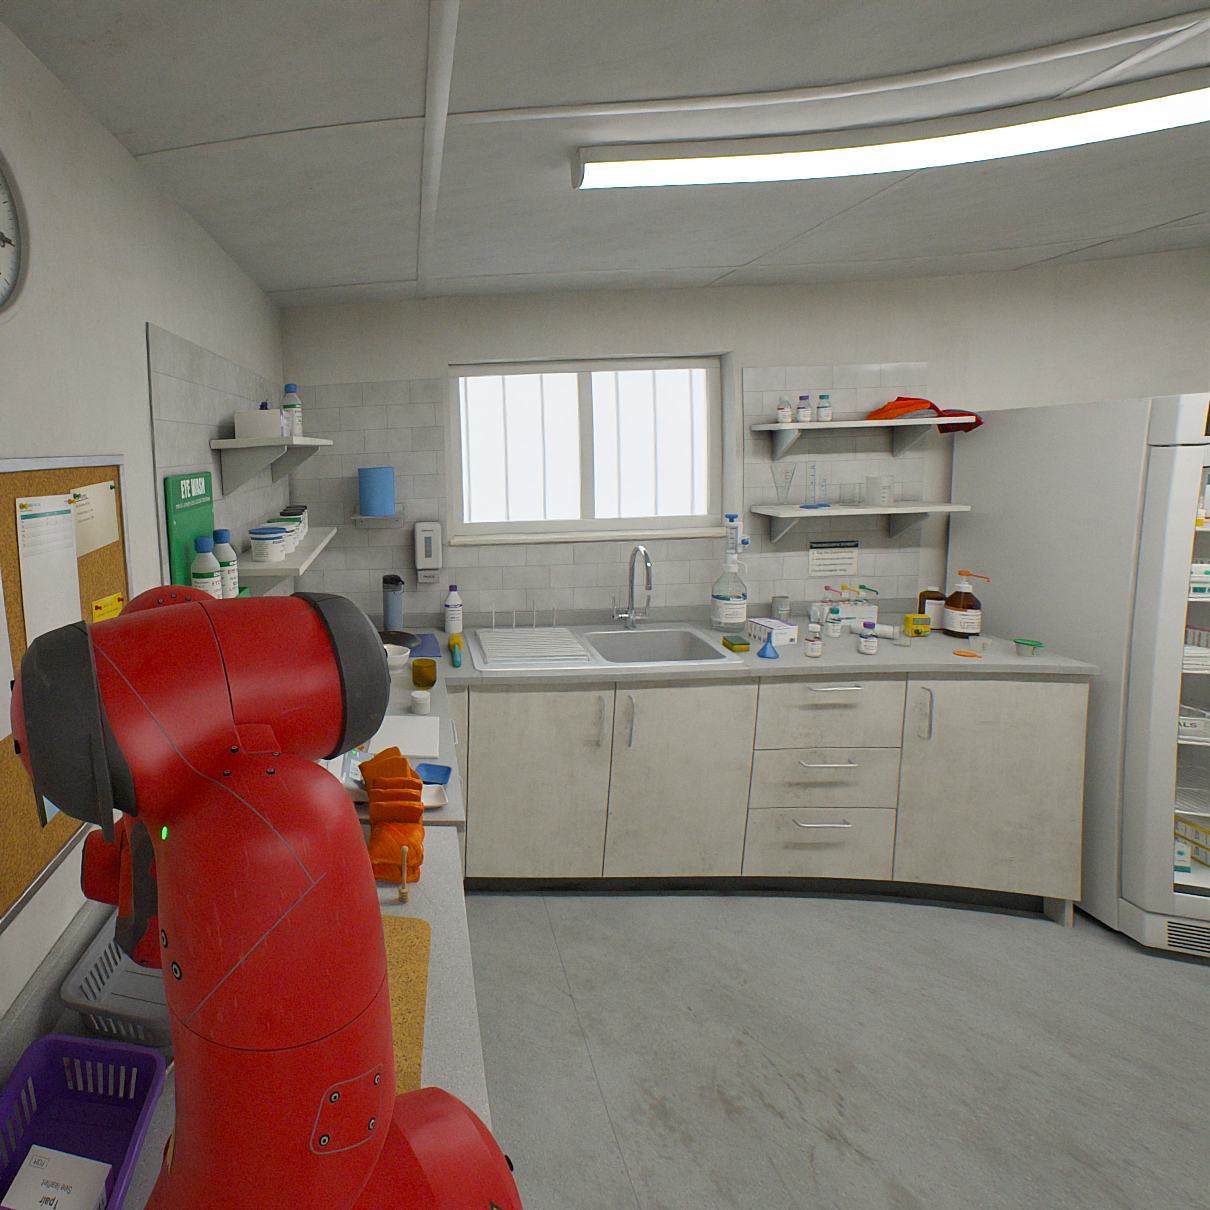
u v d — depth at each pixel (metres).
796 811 1.926
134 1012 0.714
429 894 1.019
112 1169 0.592
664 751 1.990
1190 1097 1.425
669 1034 1.544
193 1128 0.245
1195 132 1.239
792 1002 1.608
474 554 2.625
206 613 0.347
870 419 2.198
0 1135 0.629
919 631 2.014
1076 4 0.829
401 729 1.680
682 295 2.380
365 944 0.253
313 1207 0.229
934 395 2.235
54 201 0.905
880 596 2.335
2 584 0.759
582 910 2.053
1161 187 1.503
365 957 0.252
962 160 1.111
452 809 1.285
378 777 1.246
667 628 2.395
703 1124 1.331
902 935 1.806
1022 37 0.880
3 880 0.708
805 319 2.299
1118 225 1.755
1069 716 1.756
